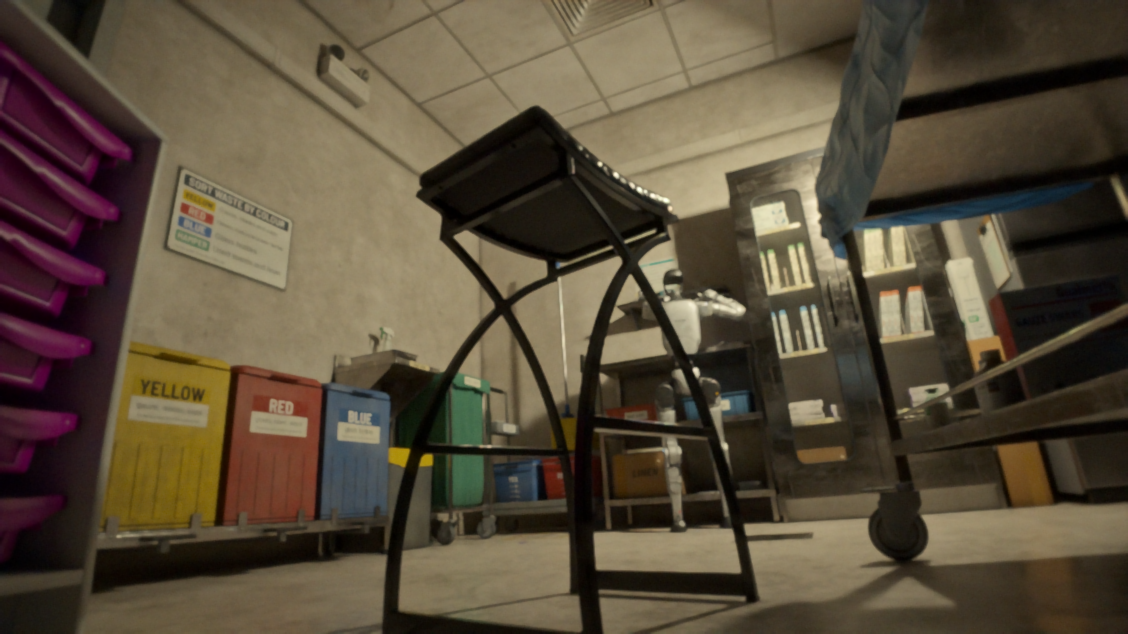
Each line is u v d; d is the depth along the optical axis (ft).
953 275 8.710
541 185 2.981
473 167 3.106
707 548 5.972
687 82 12.919
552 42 11.495
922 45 2.953
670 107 13.197
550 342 12.882
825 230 4.842
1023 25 2.831
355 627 3.052
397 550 2.789
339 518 7.151
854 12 11.111
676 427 2.936
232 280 7.847
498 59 11.853
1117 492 6.616
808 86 11.891
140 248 2.925
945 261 9.922
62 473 2.546
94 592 4.834
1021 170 4.278
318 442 7.218
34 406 2.647
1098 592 2.475
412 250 11.872
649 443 11.321
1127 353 3.655
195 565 6.617
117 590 4.942
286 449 6.624
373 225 10.868
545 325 13.055
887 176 4.270
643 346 11.920
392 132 11.978
